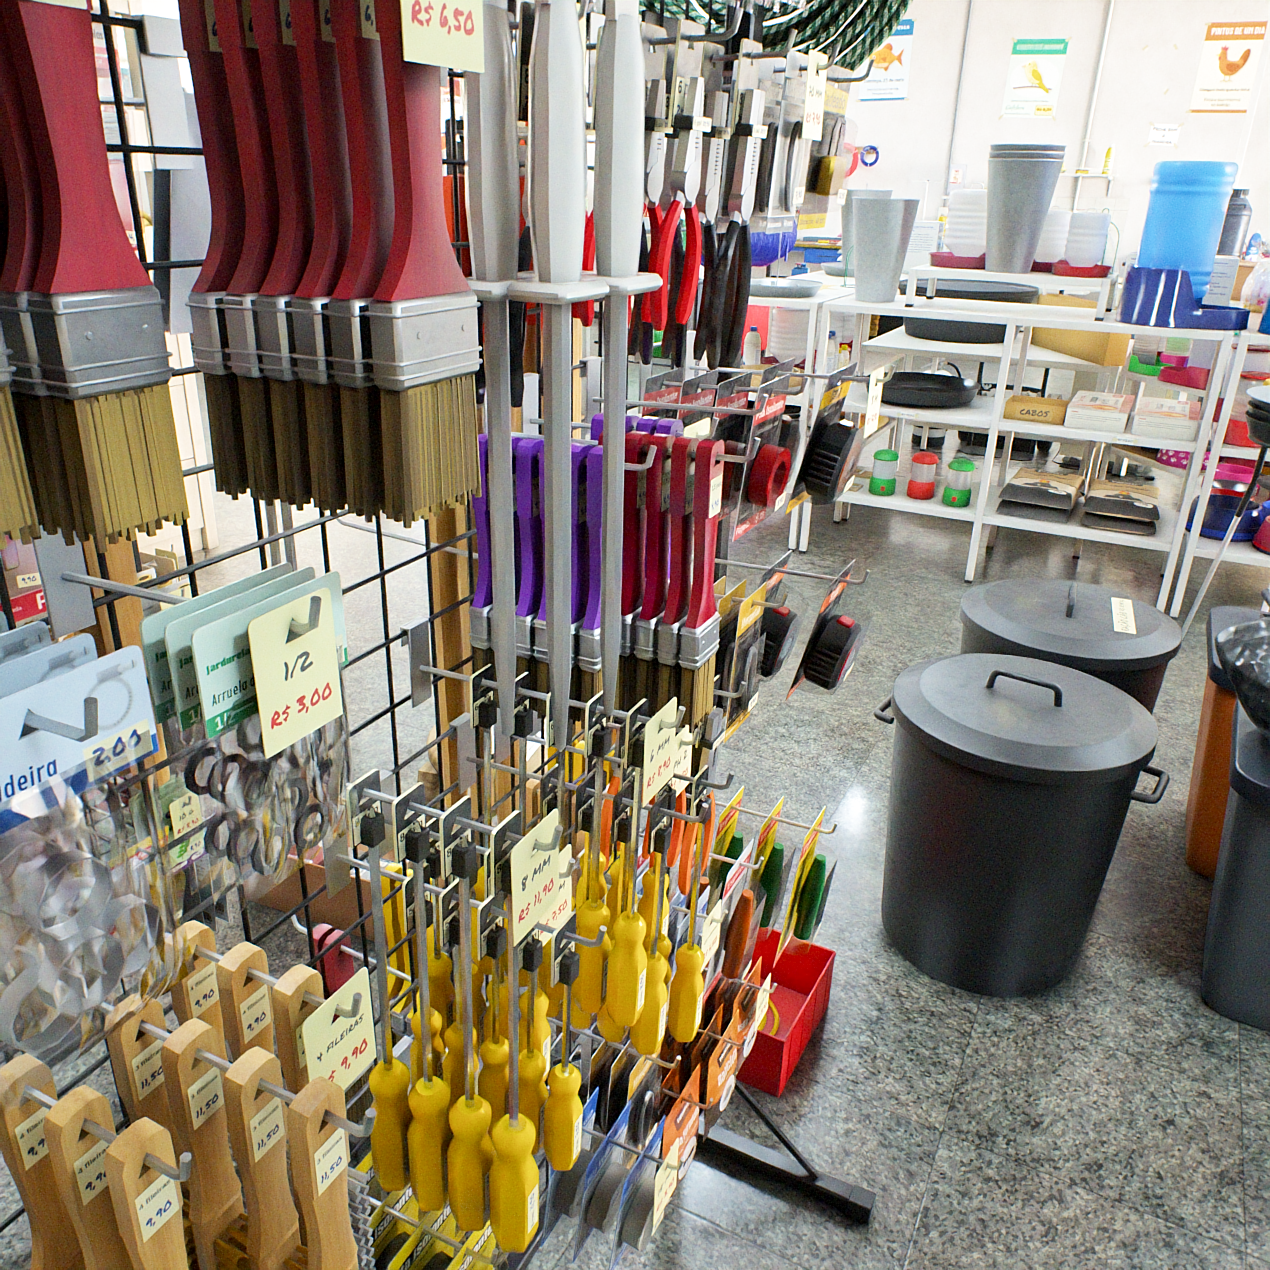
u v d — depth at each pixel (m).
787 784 2.535
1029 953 1.833
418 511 0.408
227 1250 0.511
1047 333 4.208
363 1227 0.572
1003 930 1.812
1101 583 3.883
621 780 0.806
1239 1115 1.656
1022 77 8.368
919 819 1.833
